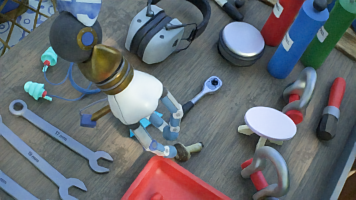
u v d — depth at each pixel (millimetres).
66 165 772
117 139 821
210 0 1071
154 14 898
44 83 850
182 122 871
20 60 865
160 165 794
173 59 949
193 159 833
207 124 881
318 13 836
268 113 857
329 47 959
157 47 869
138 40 874
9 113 799
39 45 894
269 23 994
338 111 931
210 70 955
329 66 1042
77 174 767
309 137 918
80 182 753
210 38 1005
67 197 733
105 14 976
